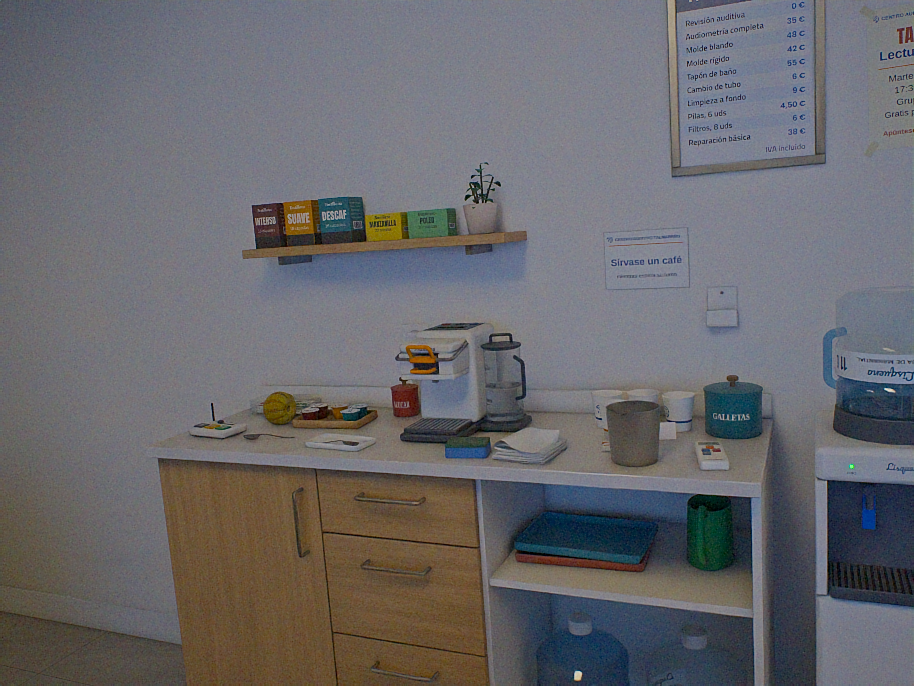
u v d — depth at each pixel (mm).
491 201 2049
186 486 2095
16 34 2717
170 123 2522
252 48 2359
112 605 2979
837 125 1792
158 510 2821
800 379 1910
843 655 1622
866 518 1630
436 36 2129
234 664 2131
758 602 1572
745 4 1821
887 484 1646
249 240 2476
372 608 1921
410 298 2288
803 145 1822
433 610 1853
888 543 1664
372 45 2206
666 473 1577
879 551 1673
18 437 3050
